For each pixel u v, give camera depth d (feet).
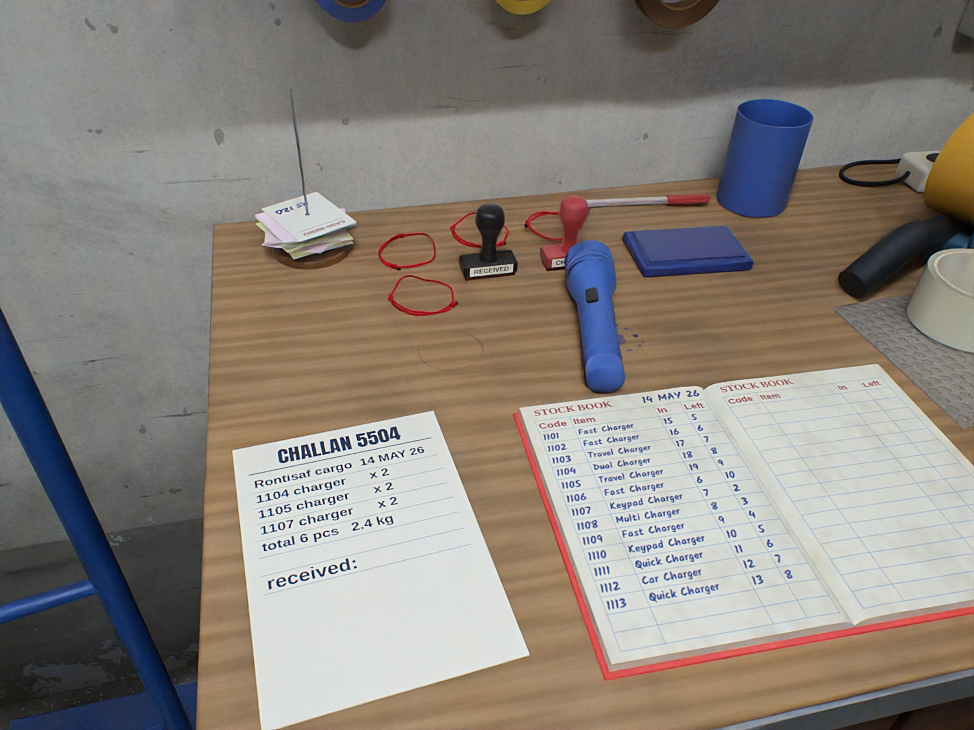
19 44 2.186
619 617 1.485
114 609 2.322
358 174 2.663
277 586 1.551
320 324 2.217
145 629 2.469
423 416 1.934
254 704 1.372
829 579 1.580
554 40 2.533
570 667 1.440
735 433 1.893
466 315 2.269
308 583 1.558
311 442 1.855
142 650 2.487
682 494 1.724
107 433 3.105
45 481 1.953
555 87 2.635
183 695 4.054
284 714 1.356
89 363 2.883
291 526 1.664
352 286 2.367
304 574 1.574
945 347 2.211
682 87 2.748
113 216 2.555
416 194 2.762
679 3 2.413
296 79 2.418
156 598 3.806
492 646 1.463
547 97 2.650
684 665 1.444
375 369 2.072
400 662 1.434
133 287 2.731
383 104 2.531
